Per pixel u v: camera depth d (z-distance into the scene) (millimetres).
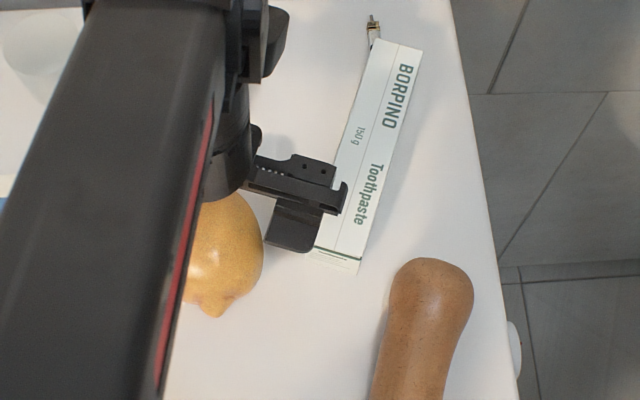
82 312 213
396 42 724
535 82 982
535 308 1529
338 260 614
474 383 602
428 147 682
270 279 627
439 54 721
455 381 602
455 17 857
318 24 727
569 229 1413
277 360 602
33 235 231
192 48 299
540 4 846
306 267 633
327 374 599
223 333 608
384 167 629
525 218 1358
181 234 256
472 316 623
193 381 592
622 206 1342
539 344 1500
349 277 631
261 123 683
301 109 690
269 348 605
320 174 521
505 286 1543
